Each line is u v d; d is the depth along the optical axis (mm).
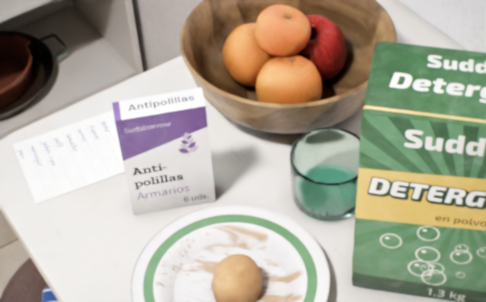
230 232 918
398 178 751
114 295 885
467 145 706
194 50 1051
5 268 1869
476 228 773
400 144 723
